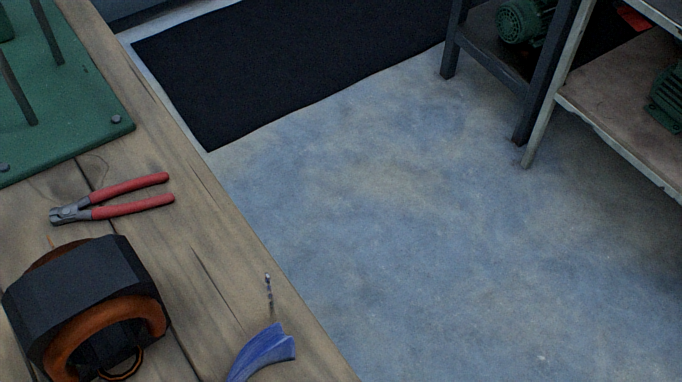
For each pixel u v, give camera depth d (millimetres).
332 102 2178
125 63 1030
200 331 764
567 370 1638
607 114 1681
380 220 1899
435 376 1624
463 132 2107
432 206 1931
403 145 2070
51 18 1071
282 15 2432
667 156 1600
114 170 903
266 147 2058
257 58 2292
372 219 1901
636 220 1911
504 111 2164
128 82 1005
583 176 2006
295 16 2430
